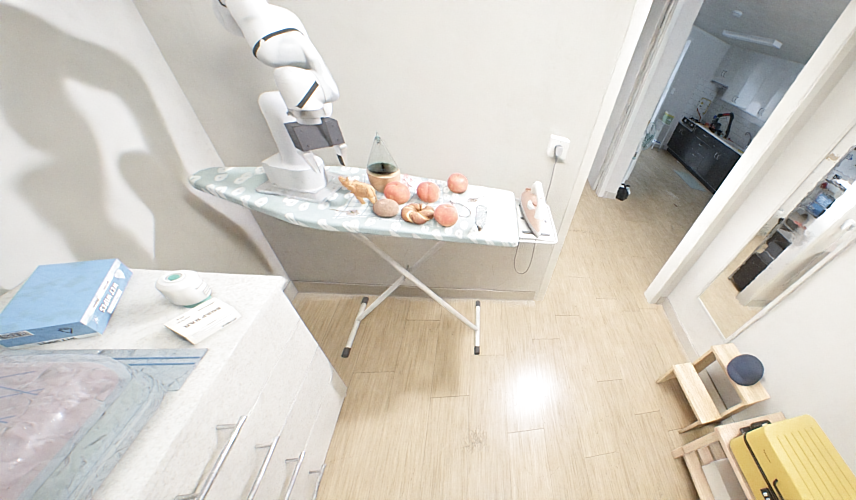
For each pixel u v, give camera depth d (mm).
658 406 1716
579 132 1212
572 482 1283
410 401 1309
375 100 960
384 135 1050
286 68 600
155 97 744
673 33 2428
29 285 482
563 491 1246
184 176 848
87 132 609
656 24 2463
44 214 551
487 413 1385
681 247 2051
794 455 1008
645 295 2439
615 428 1535
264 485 688
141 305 563
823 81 1241
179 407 476
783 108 1379
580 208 3200
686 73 5497
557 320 1954
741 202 1739
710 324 1934
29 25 506
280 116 730
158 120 758
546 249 1688
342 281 1525
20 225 519
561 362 1729
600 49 997
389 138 1062
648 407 1690
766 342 1547
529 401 1496
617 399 1666
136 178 717
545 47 959
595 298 2230
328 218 836
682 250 2040
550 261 1754
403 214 915
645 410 1670
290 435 796
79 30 577
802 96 1293
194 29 730
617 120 3095
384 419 1222
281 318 739
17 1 488
